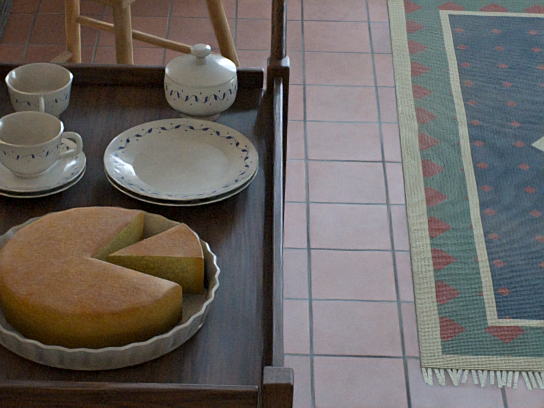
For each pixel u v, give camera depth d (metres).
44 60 3.682
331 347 2.804
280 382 1.598
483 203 3.204
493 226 3.135
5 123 1.974
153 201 1.921
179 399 1.613
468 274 2.994
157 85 2.200
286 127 2.221
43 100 2.055
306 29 3.851
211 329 1.741
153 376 1.670
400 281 2.978
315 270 3.001
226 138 2.042
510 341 2.824
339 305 2.910
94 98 2.169
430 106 3.535
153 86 2.202
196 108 2.082
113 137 2.083
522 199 3.221
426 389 2.713
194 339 1.725
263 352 1.709
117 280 1.710
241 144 2.027
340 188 3.247
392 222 3.146
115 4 2.707
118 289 1.697
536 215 3.172
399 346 2.812
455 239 3.092
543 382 2.735
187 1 3.965
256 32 3.831
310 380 2.726
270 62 2.176
